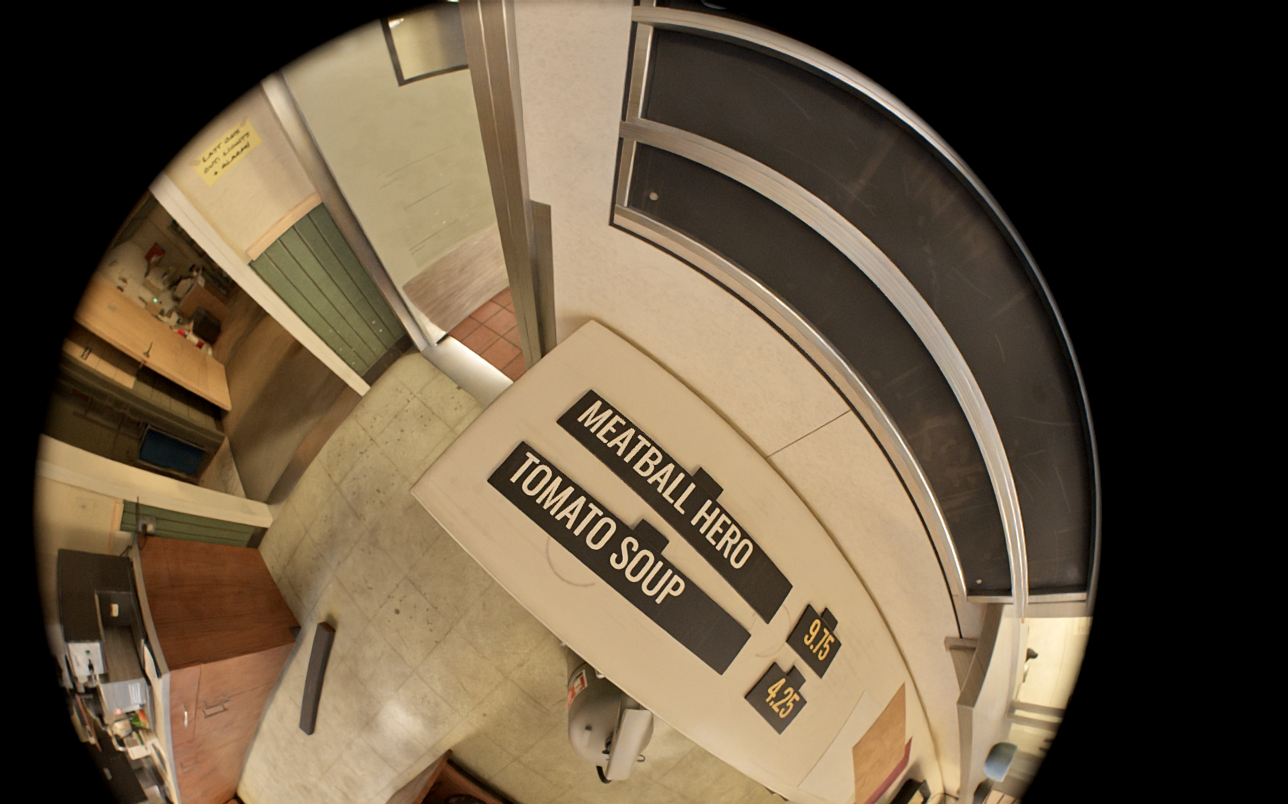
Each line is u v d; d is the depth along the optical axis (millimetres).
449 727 1119
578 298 369
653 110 69
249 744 923
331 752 1064
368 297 928
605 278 303
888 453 187
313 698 1053
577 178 181
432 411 1308
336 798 1007
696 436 349
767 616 316
